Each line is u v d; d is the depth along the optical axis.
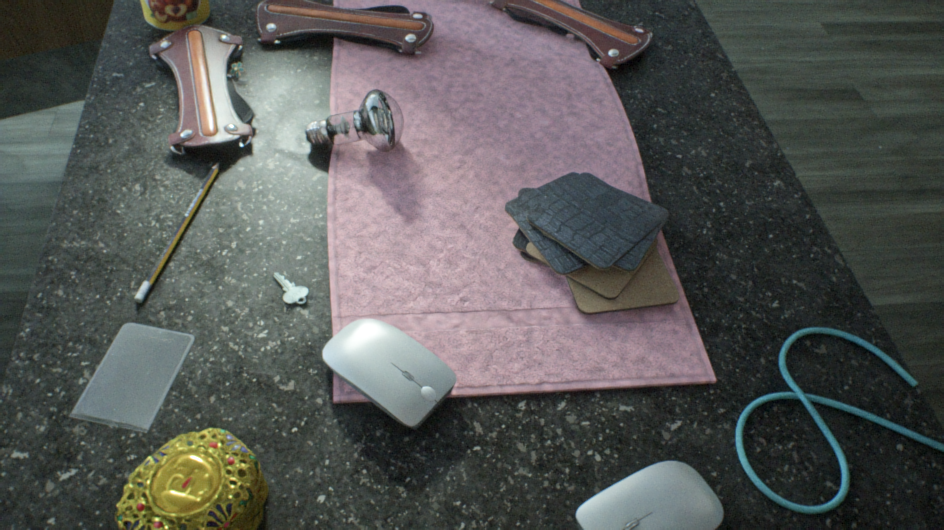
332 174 0.791
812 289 0.746
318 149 0.819
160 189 0.764
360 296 0.693
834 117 2.472
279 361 0.647
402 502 0.577
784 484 0.610
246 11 0.974
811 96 2.537
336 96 0.873
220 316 0.672
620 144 0.857
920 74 2.670
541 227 0.727
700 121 0.901
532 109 0.885
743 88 0.950
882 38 2.802
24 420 0.595
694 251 0.766
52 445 0.584
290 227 0.745
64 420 0.598
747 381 0.671
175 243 0.716
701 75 0.961
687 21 1.040
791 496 0.604
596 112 0.891
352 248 0.729
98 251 0.708
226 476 0.529
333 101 0.867
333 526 0.561
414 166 0.808
